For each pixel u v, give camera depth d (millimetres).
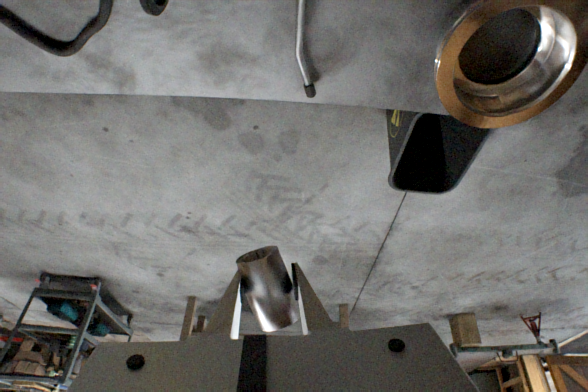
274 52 309
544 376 4431
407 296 2841
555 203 1882
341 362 111
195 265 2443
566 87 273
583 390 4435
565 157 1597
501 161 1627
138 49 303
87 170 1689
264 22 287
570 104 1356
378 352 115
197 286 2716
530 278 2641
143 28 288
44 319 3594
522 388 4757
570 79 267
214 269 2483
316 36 297
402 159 1303
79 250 2329
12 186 1789
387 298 2866
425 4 273
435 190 1235
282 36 298
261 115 1438
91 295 2553
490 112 301
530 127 1460
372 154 1605
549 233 2127
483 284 2697
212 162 1649
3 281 2814
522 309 3180
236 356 113
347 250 2260
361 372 106
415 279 2596
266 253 225
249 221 2017
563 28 249
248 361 106
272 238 2154
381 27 290
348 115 1436
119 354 111
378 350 116
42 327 2340
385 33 294
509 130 1477
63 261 2469
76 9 272
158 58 311
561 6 222
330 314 3142
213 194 1832
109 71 320
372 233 2107
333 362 111
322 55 312
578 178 1714
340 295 2810
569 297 2994
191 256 2344
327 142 1552
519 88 306
